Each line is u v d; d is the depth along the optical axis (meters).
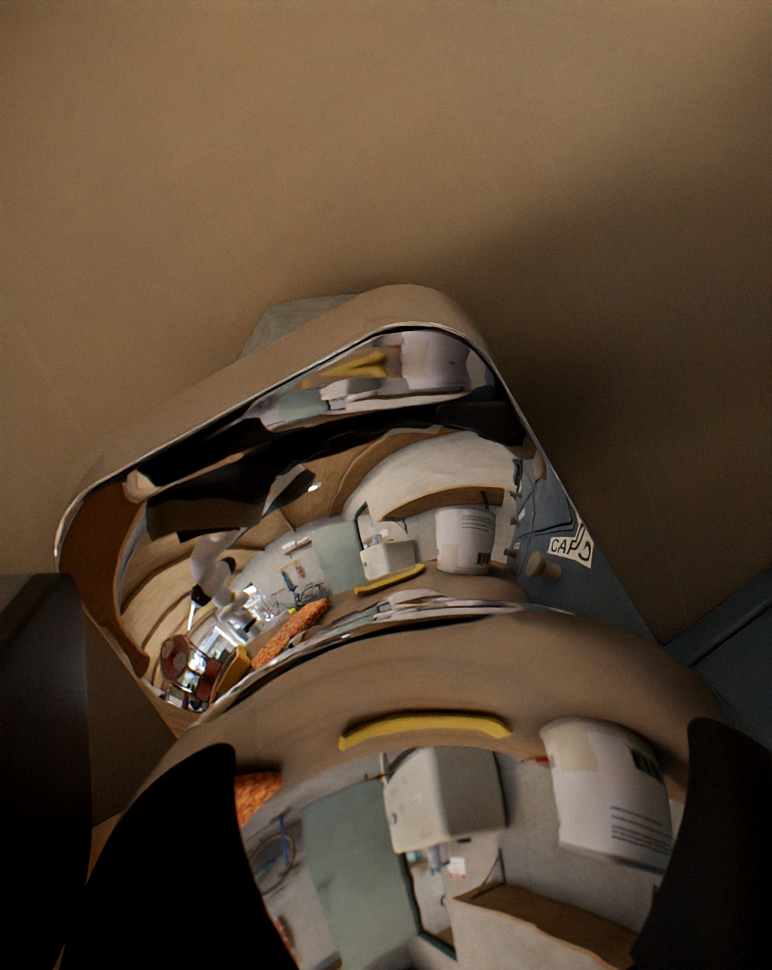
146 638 0.118
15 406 0.160
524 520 0.119
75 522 0.114
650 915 0.073
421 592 0.110
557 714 0.079
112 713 0.176
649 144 0.164
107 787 0.180
